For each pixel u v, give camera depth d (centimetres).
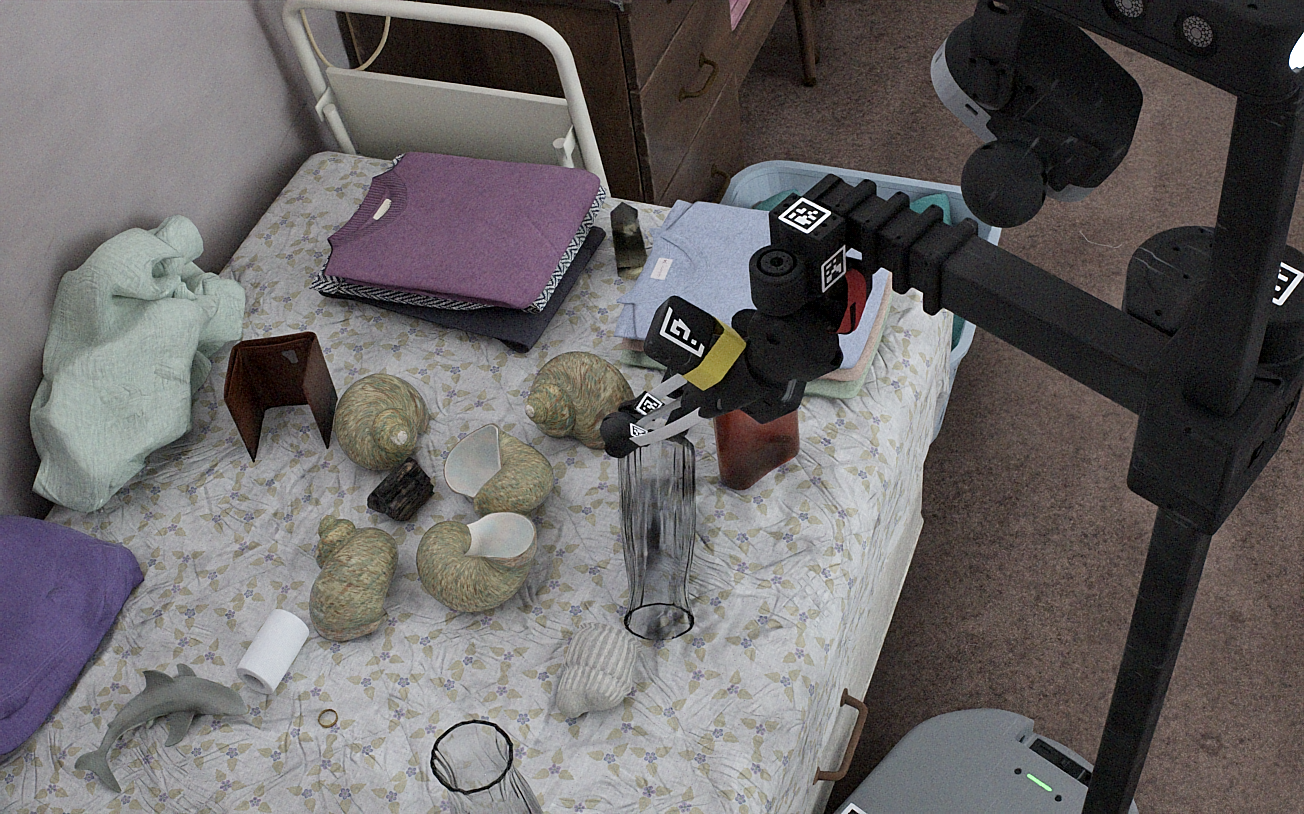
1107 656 206.5
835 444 164.7
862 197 122.3
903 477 173.7
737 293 174.0
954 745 183.1
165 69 182.3
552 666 150.5
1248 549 214.8
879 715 205.2
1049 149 84.4
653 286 176.7
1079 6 76.6
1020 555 219.4
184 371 170.3
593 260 187.8
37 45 159.8
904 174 276.0
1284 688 199.0
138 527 168.0
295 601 159.0
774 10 258.4
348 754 146.3
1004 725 184.0
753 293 121.8
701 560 156.8
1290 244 254.1
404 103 203.9
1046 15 84.4
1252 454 101.3
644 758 142.9
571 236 180.1
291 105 210.1
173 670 154.8
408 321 184.6
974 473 230.1
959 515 225.4
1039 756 180.6
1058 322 110.9
